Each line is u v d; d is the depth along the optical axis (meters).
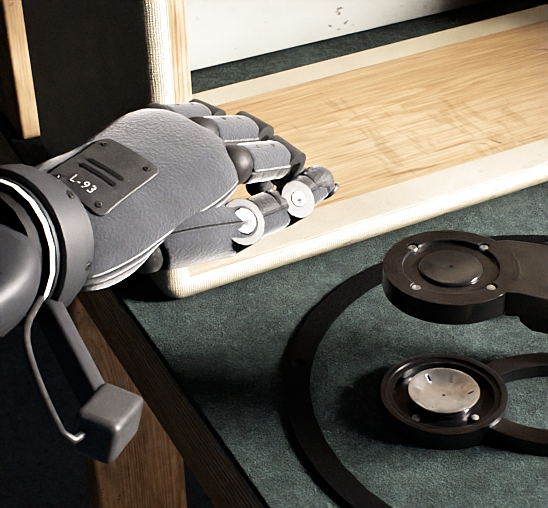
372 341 0.756
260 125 0.626
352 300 0.789
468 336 0.757
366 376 0.728
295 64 1.092
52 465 2.006
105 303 0.839
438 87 1.005
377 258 0.832
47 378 2.193
